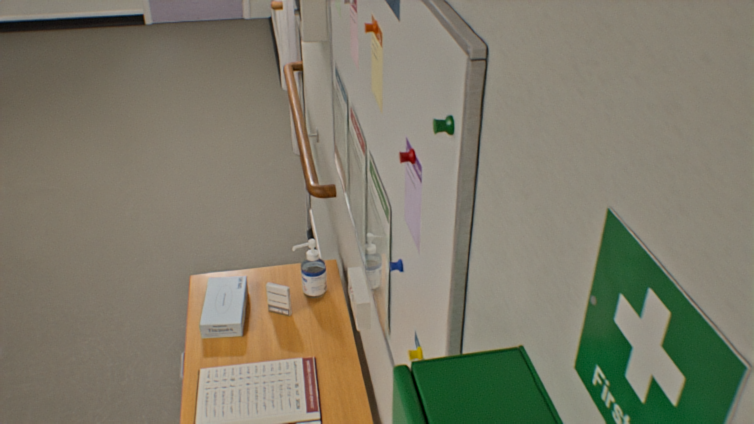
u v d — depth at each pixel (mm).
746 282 337
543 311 598
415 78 935
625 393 463
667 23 380
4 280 3340
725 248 350
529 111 585
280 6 3972
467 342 852
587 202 496
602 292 482
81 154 4419
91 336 3016
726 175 344
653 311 419
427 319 1011
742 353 345
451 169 801
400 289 1206
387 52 1111
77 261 3470
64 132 4681
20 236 3651
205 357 1860
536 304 613
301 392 1743
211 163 4327
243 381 1773
